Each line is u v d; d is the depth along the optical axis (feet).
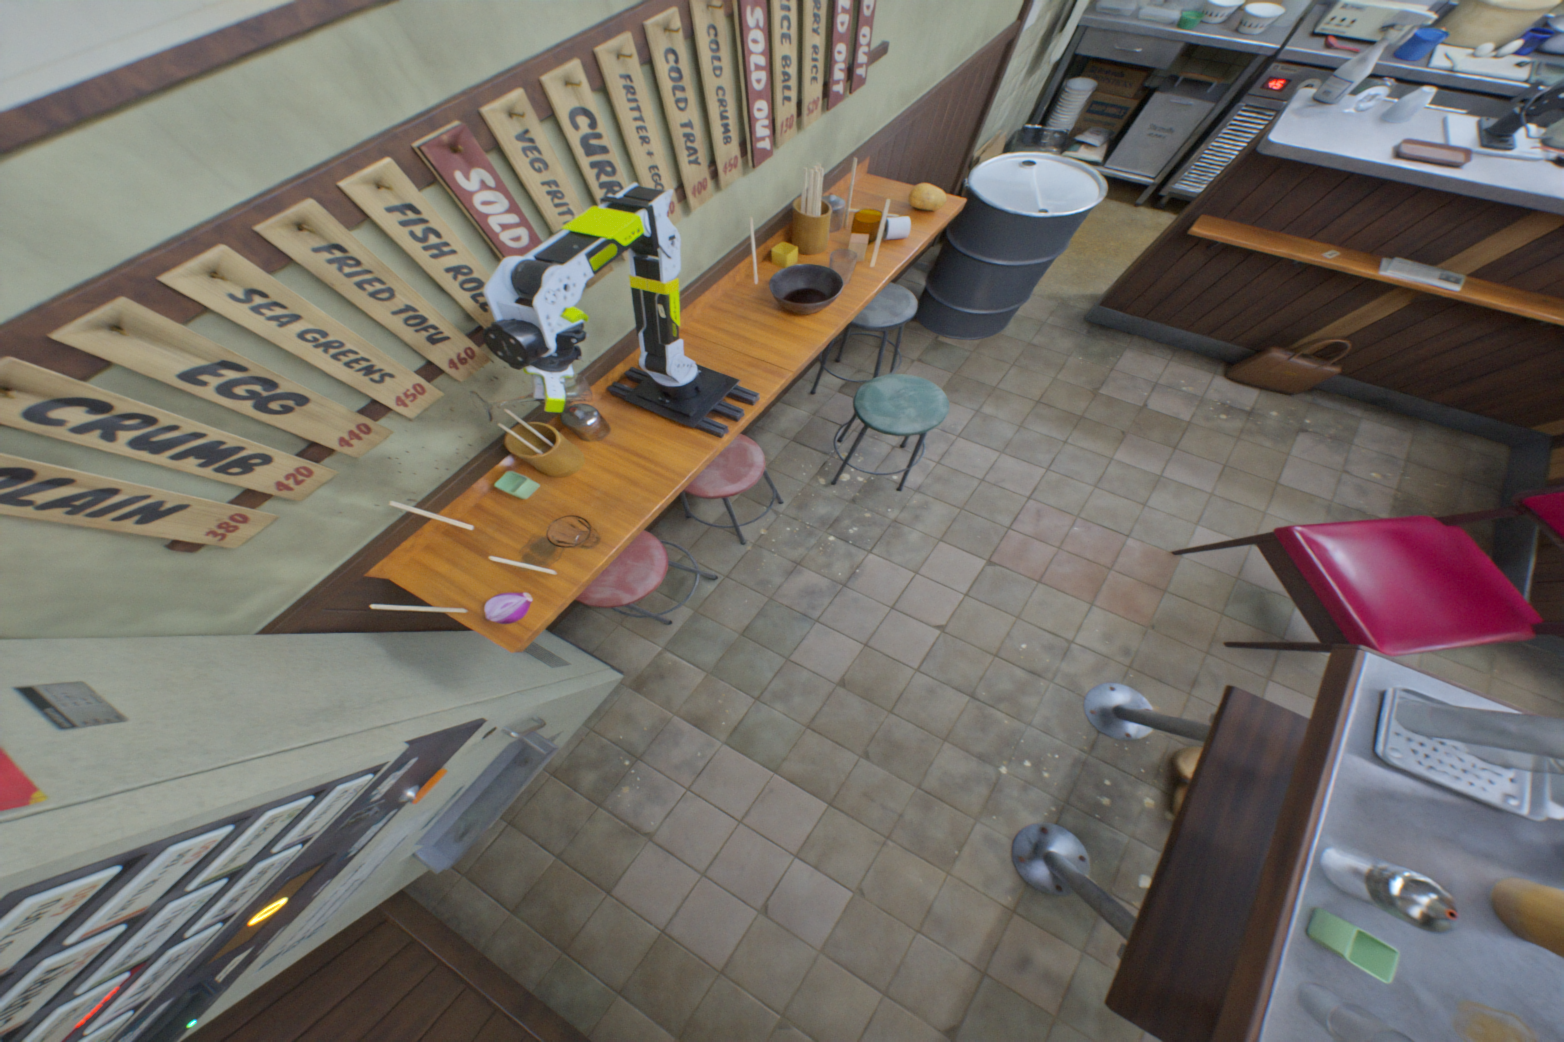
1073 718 5.040
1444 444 6.352
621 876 4.567
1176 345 7.195
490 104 1.785
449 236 1.944
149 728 1.572
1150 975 2.717
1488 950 2.031
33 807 1.186
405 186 1.725
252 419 1.870
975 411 6.819
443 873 4.615
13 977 1.217
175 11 1.162
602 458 3.266
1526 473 5.923
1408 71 5.907
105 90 1.155
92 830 1.205
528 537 3.021
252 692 1.985
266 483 1.971
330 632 2.899
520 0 1.713
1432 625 3.943
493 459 2.998
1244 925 2.800
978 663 5.313
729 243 3.644
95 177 1.245
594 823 4.758
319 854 2.128
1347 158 4.325
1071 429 6.634
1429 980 1.996
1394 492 6.067
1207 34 6.383
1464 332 5.413
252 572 2.265
